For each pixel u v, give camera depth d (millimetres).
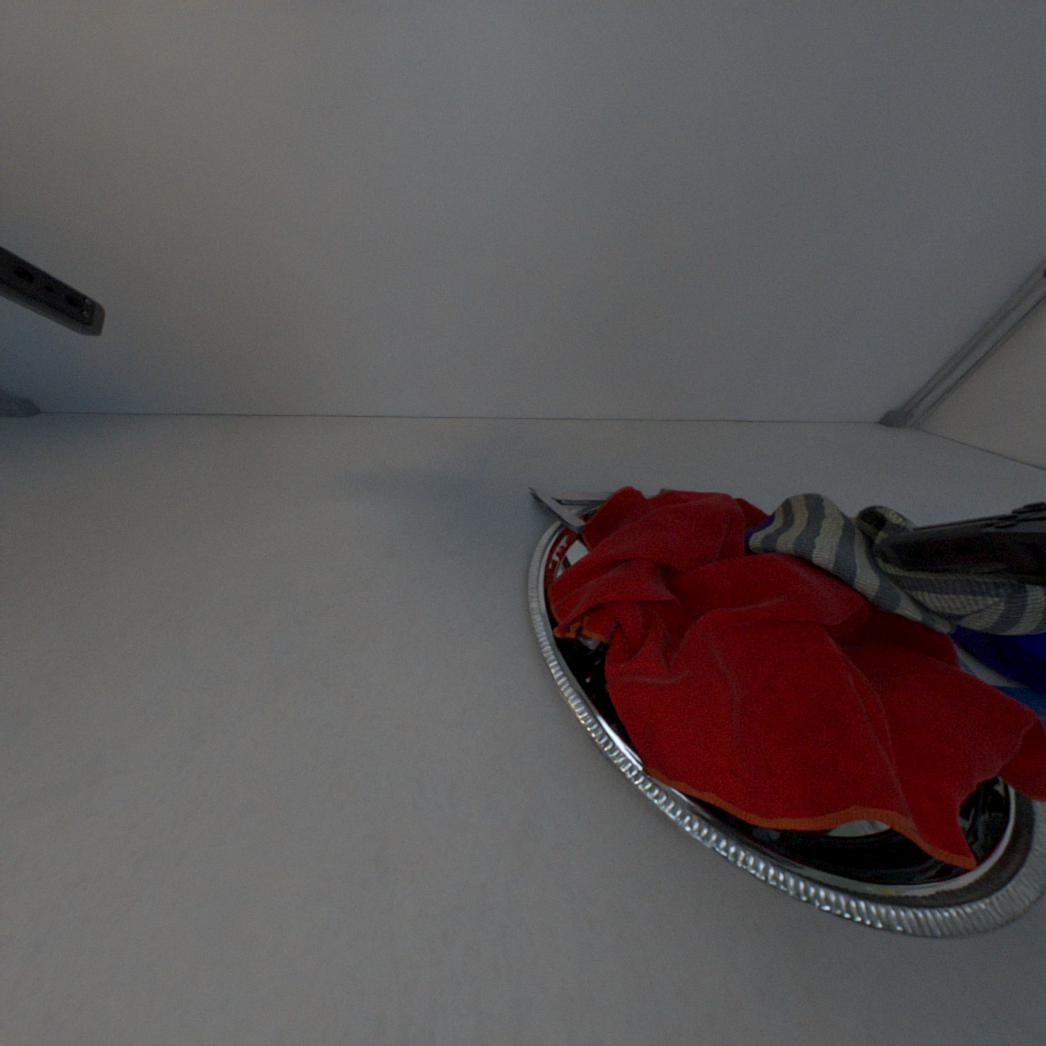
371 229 392
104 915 116
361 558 272
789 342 500
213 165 351
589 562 213
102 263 407
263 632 212
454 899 121
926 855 126
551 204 381
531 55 308
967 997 107
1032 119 346
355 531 301
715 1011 104
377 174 360
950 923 106
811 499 202
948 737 114
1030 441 463
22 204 368
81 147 339
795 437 533
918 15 299
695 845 135
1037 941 117
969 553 136
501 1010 103
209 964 108
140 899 119
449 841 134
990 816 132
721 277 438
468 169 359
